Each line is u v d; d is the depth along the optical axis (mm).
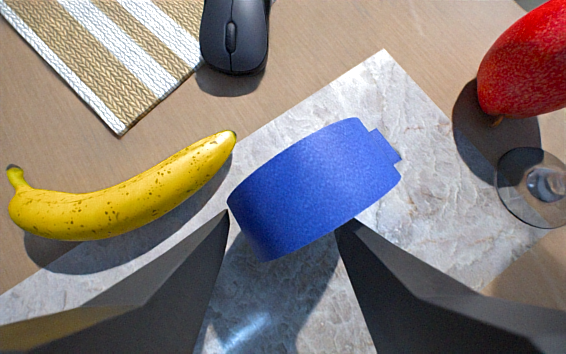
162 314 55
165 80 176
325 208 70
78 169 165
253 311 143
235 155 166
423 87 177
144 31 186
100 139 170
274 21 192
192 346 70
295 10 194
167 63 179
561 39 117
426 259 149
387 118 171
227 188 161
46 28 188
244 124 172
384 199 158
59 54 182
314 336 140
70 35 186
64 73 178
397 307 55
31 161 167
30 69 184
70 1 193
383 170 79
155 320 52
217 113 174
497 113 155
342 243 89
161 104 176
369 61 182
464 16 191
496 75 144
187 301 66
